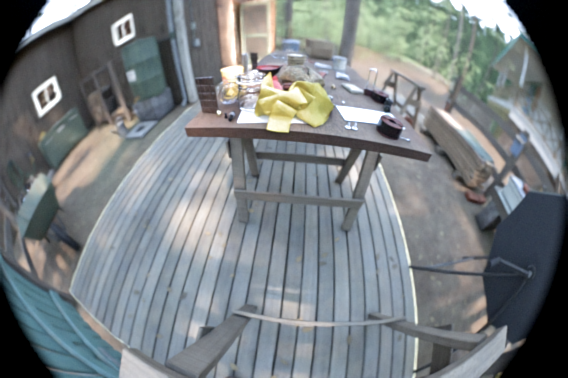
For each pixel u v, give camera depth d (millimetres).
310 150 1642
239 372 529
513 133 670
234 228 1095
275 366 562
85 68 1683
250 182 1361
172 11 1364
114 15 1088
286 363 573
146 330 597
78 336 232
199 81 432
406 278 827
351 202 924
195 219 1128
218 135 466
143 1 1098
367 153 781
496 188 779
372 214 1163
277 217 1156
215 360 224
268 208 1202
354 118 489
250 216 1159
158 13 1338
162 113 2203
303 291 839
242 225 1111
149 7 1216
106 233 973
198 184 1346
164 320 666
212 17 2202
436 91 4134
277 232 1082
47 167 1437
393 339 591
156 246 968
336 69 986
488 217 857
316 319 741
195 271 891
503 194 703
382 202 1233
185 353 202
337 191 1307
